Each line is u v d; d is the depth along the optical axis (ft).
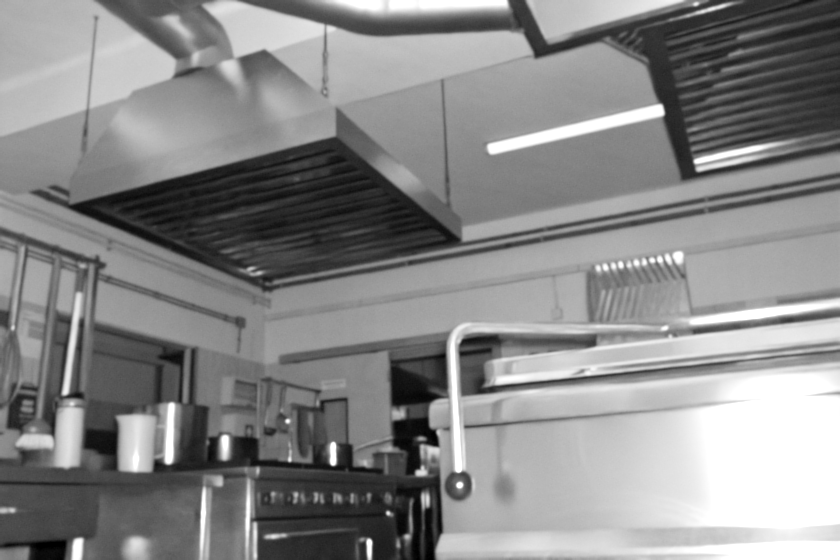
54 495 7.142
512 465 4.278
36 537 6.903
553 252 21.063
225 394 21.653
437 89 15.039
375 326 22.764
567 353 4.441
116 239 18.837
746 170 19.315
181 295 20.950
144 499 10.151
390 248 14.040
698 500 3.852
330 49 11.801
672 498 3.903
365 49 11.838
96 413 29.330
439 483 14.757
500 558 4.097
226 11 12.347
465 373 37.411
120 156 11.295
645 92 15.463
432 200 12.615
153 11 10.159
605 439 4.109
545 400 4.193
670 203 20.079
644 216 20.275
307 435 15.624
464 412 4.365
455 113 15.972
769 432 3.797
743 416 3.862
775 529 3.659
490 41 11.766
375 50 11.874
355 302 23.096
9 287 16.065
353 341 22.944
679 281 6.620
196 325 21.331
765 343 4.025
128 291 19.163
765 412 3.826
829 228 18.247
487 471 4.328
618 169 18.953
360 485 12.004
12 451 15.534
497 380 4.558
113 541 10.188
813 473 3.677
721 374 3.871
